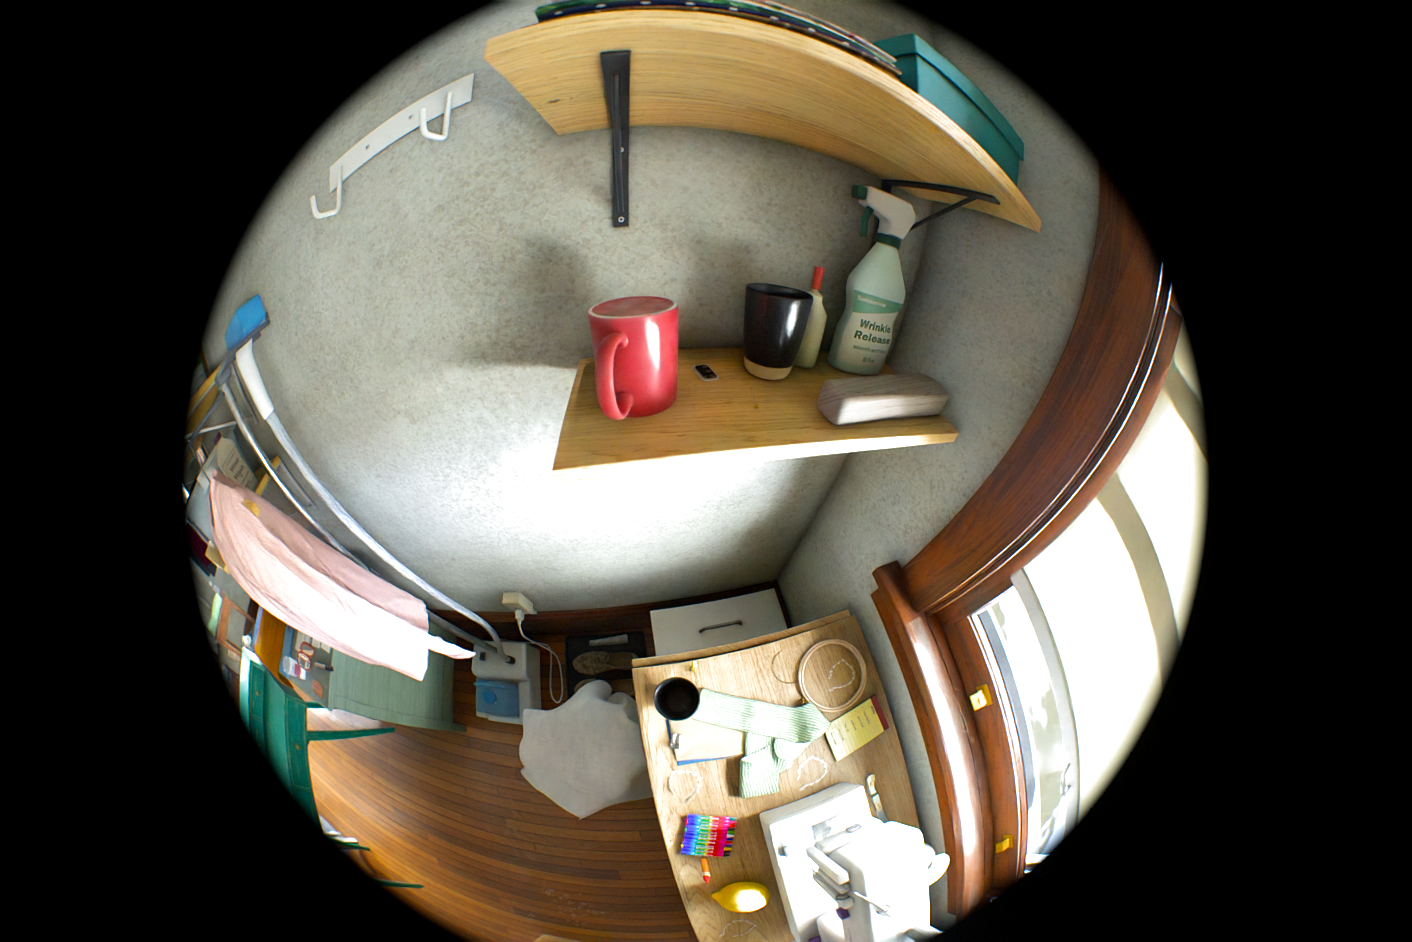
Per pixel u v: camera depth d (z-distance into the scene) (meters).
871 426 0.286
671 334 0.234
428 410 0.348
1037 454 0.189
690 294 0.336
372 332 0.220
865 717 0.411
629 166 0.200
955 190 0.127
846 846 0.132
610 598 0.979
